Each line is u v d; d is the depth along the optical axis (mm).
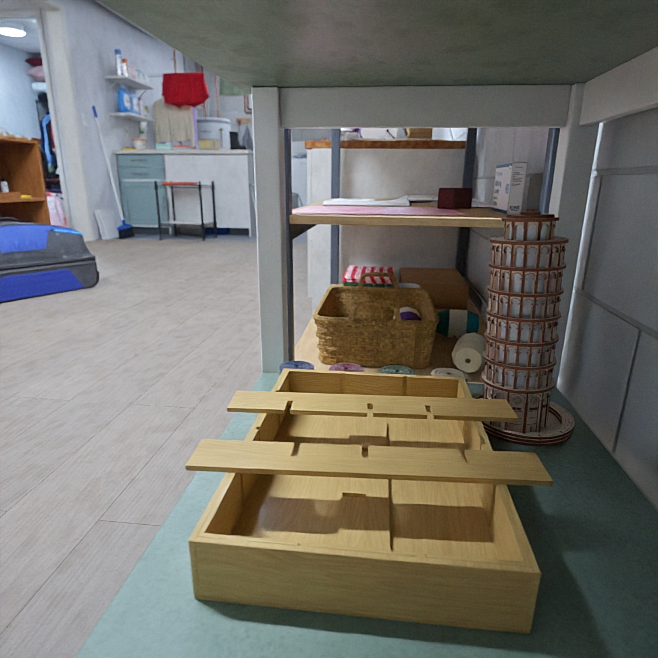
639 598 409
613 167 730
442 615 380
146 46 5639
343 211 1051
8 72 6610
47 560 754
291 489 544
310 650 361
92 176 4719
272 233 815
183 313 2173
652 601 406
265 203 801
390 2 395
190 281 2867
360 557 372
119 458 1034
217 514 428
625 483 567
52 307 2257
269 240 819
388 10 413
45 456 1039
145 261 3565
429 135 1920
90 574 728
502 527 434
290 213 969
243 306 2303
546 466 600
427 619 383
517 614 371
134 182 5150
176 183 4754
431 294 1651
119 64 4824
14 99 6740
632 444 643
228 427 690
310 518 497
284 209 831
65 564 746
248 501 523
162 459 1032
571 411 747
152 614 390
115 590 700
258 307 2287
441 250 2022
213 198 5050
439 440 650
